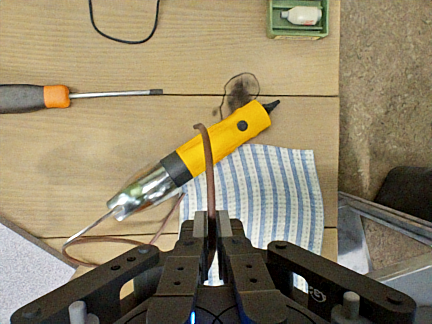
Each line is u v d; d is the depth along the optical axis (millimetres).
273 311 95
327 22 437
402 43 1402
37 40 420
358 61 1385
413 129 1429
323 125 467
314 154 468
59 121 428
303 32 454
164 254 153
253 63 451
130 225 445
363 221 1427
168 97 441
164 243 452
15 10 415
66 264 421
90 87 430
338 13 461
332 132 469
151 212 447
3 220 419
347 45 1376
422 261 730
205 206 454
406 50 1406
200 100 446
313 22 437
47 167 429
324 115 467
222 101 450
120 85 434
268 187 462
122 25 430
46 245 431
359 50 1383
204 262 163
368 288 118
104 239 357
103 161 437
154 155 444
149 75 437
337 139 471
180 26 438
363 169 1414
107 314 125
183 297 102
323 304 127
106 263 136
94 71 429
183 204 450
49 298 115
